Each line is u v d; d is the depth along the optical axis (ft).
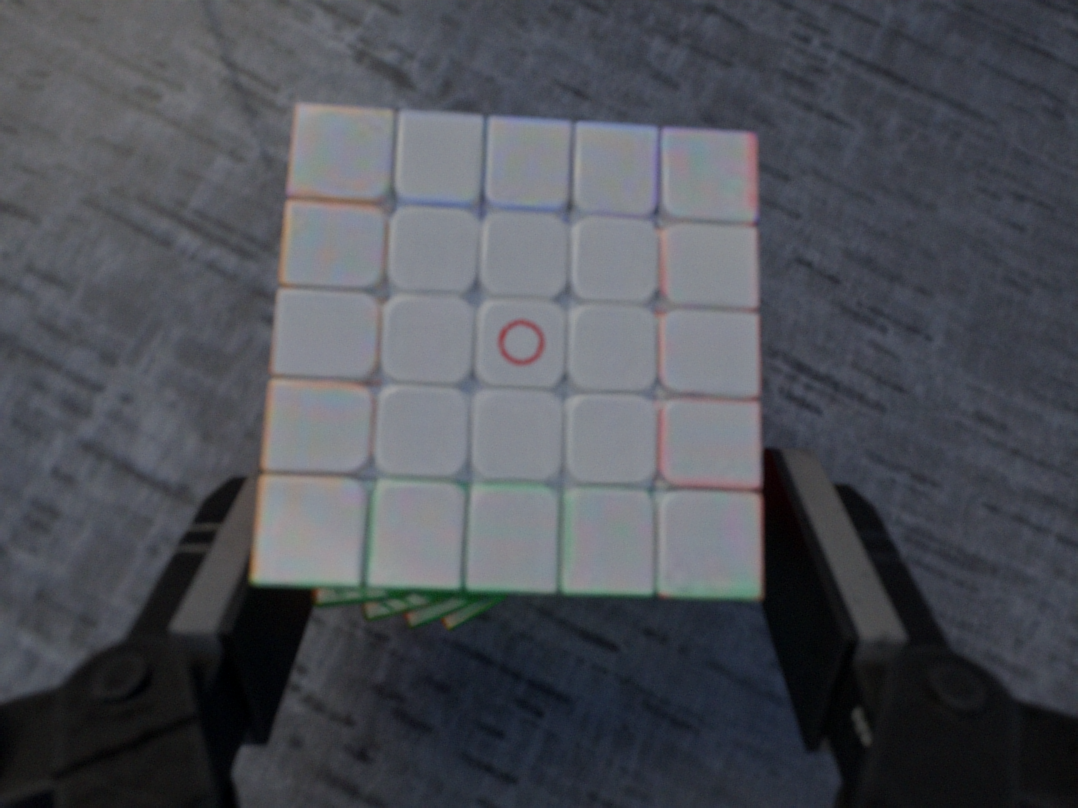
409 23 0.545
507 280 0.310
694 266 0.315
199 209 0.514
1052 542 0.512
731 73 0.554
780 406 0.516
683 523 0.298
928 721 0.238
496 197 0.315
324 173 0.312
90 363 0.493
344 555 0.288
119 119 0.521
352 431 0.296
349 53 0.539
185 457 0.487
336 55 0.538
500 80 0.542
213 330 0.501
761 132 0.548
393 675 0.473
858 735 0.271
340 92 0.534
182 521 0.480
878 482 0.511
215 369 0.497
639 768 0.473
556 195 0.317
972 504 0.513
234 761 0.289
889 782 0.222
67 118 0.519
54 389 0.489
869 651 0.273
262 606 0.301
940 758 0.228
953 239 0.543
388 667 0.474
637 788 0.471
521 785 0.467
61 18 0.530
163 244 0.509
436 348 0.303
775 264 0.532
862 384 0.522
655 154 0.323
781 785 0.476
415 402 0.299
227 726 0.282
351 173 0.313
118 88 0.524
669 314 0.312
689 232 0.318
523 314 0.308
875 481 0.511
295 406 0.296
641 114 0.545
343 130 0.316
